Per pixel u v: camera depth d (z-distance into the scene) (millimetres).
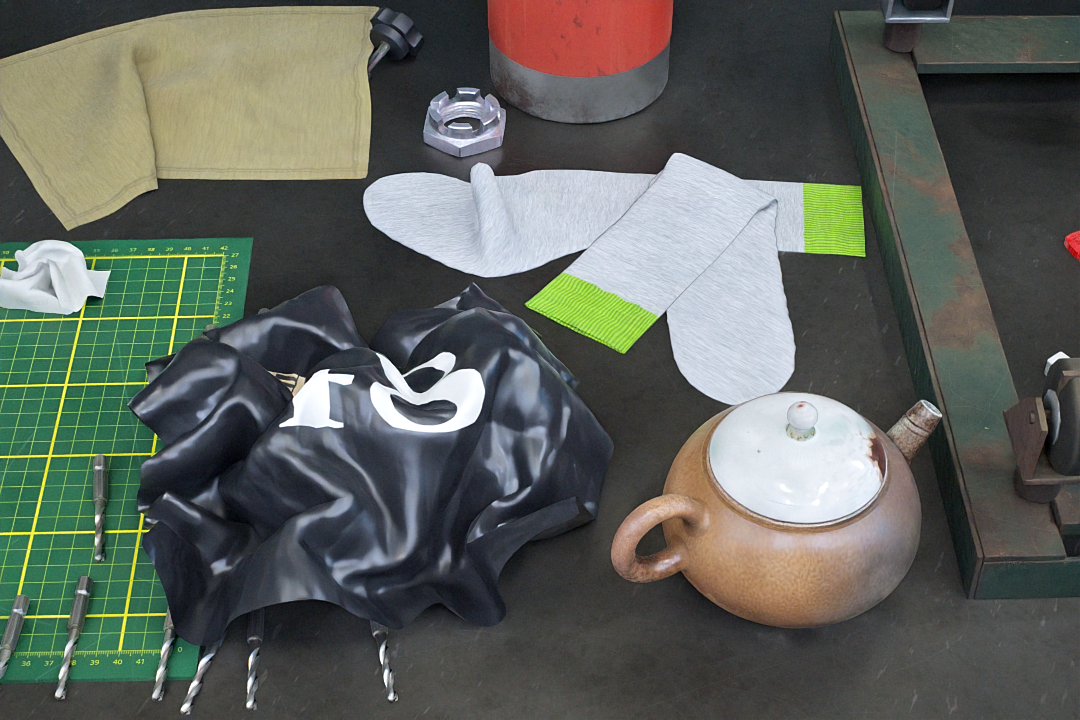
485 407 820
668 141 1075
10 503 859
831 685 786
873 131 1032
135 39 1102
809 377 928
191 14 1174
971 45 1091
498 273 983
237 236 1010
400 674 790
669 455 887
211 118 1076
